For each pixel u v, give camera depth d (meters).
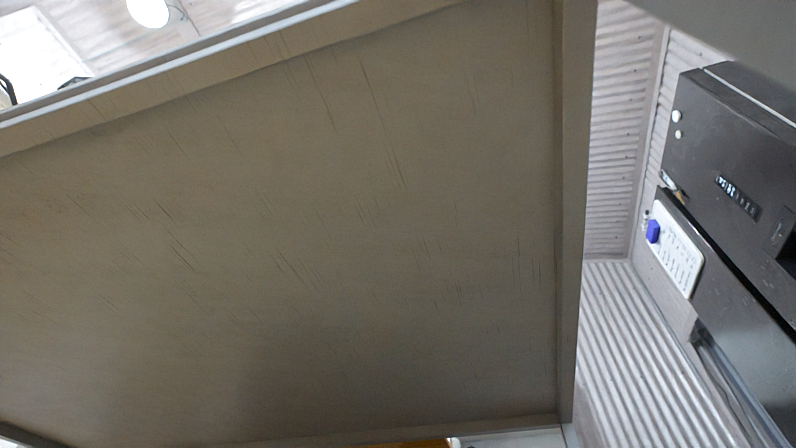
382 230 0.664
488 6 0.425
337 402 1.161
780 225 1.072
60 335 0.924
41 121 0.493
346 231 0.667
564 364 0.908
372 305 0.814
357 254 0.707
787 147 0.996
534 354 0.945
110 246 0.704
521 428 1.191
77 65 3.240
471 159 0.563
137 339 0.931
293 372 1.032
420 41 0.451
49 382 1.102
